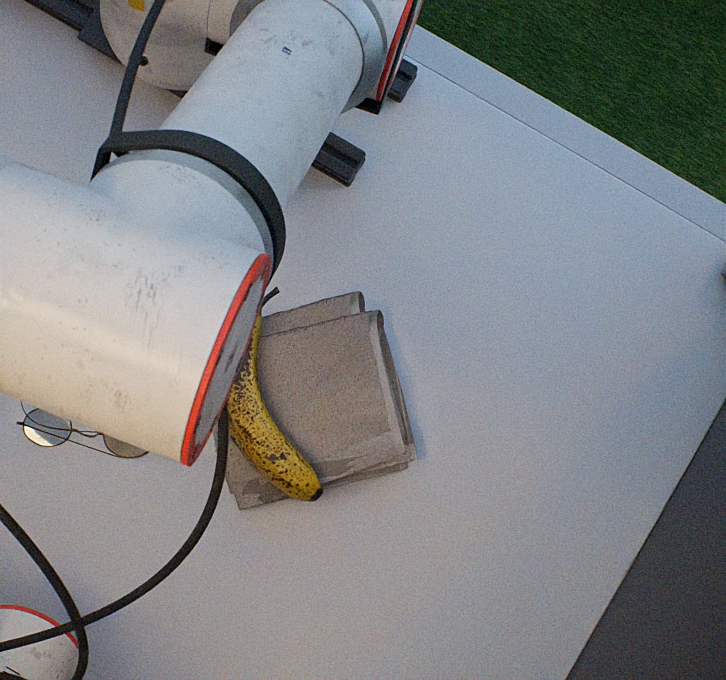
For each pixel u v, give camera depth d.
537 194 1.218
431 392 1.201
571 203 1.217
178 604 1.184
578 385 1.202
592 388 1.202
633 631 1.055
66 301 0.654
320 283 1.211
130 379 0.658
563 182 1.219
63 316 0.655
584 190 1.218
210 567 1.187
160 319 0.653
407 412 1.200
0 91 1.228
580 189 1.218
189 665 1.179
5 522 0.793
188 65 1.147
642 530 1.190
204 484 1.194
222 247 0.686
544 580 1.186
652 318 1.207
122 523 1.191
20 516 1.192
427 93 1.227
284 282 1.211
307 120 0.851
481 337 1.206
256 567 1.187
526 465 1.195
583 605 1.184
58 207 0.673
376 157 1.221
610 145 1.225
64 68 1.229
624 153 1.224
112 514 1.192
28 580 1.186
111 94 1.227
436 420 1.199
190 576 1.187
